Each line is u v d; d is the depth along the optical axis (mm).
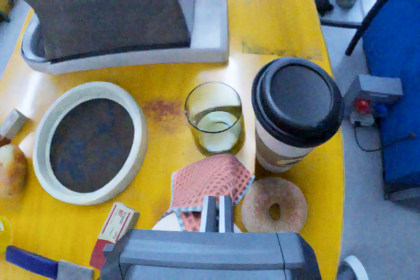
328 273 284
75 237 393
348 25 963
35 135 421
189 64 401
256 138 270
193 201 222
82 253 384
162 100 399
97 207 392
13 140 474
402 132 814
